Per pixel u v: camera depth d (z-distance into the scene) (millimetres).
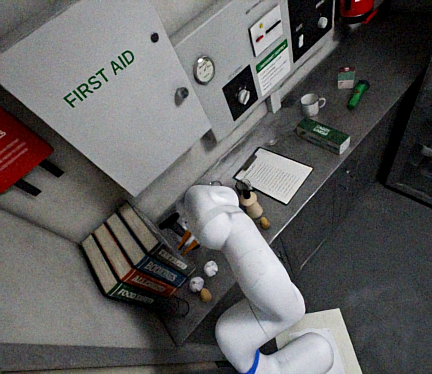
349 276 1608
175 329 907
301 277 1699
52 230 817
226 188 559
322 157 1108
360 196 1735
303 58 1105
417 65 1222
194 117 788
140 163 740
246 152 1276
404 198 1763
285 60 1033
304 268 1724
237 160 1266
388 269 1559
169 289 934
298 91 1327
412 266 1527
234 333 408
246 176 1184
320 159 1106
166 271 864
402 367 1299
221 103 918
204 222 444
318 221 1353
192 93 740
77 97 550
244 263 389
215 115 927
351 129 1140
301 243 1344
